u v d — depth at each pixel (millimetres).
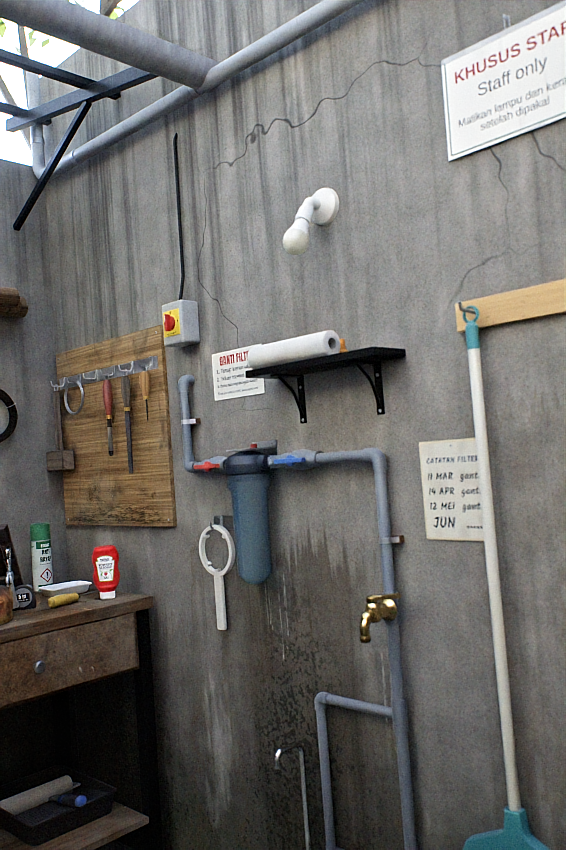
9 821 2205
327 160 1864
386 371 1752
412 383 1703
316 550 1910
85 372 2608
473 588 1606
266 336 2020
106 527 2563
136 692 2284
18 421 2655
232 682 2137
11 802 2289
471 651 1612
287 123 1955
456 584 1634
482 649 1594
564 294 1444
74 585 2526
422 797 1705
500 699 1511
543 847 1470
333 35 1845
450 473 1635
